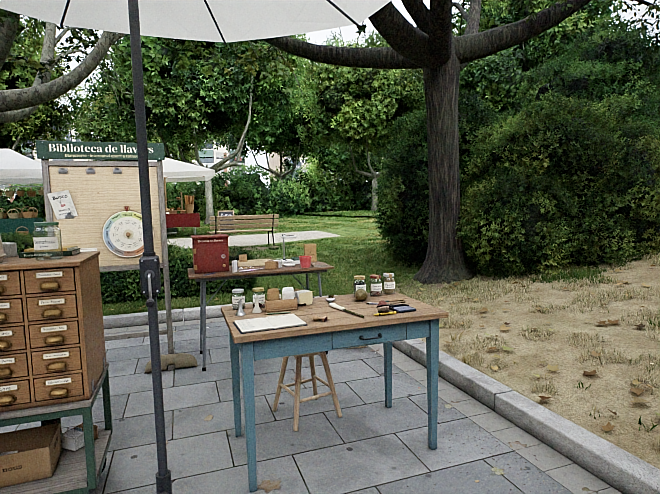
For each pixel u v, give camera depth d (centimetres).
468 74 2093.8
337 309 238.1
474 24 713.2
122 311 523.2
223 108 1998.0
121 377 348.6
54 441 188.0
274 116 2344.2
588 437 222.5
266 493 203.1
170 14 217.7
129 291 565.7
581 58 817.9
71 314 171.7
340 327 207.4
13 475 175.7
